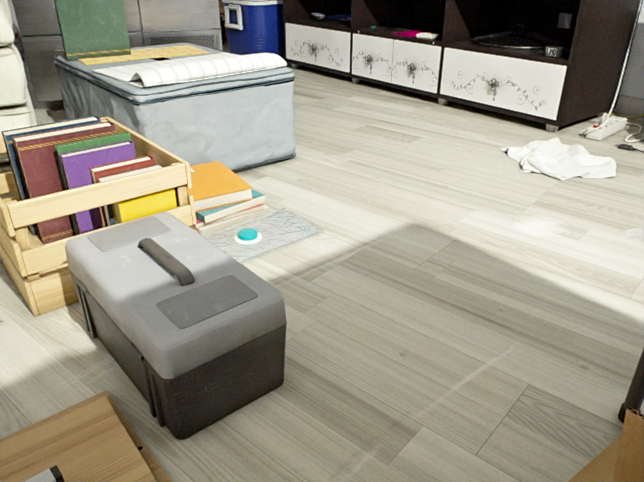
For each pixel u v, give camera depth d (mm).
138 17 2339
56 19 2250
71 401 867
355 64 2859
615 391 888
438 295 1135
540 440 799
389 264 1247
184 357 733
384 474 747
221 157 1679
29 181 1213
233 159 1709
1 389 890
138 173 1155
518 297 1129
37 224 1295
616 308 1094
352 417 838
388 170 1781
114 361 951
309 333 1022
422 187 1653
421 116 2362
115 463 723
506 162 1849
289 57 3278
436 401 868
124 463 723
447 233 1384
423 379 912
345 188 1645
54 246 1039
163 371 726
